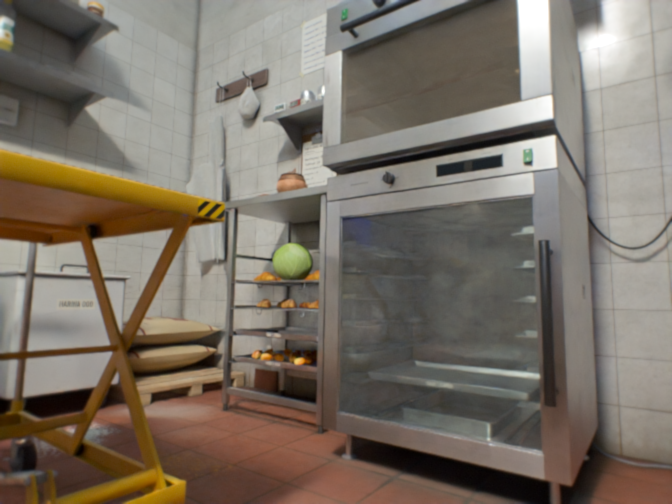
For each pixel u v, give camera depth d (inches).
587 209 58.28
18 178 21.21
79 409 70.14
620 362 54.39
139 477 28.30
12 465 43.02
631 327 54.11
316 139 84.84
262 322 90.89
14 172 21.09
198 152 110.06
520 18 40.44
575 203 47.13
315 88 89.16
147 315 99.84
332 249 51.69
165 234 104.71
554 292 37.39
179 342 90.17
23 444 43.40
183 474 45.13
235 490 41.61
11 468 45.86
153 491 29.28
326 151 52.34
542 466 36.54
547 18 39.03
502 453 38.46
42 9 80.83
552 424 36.43
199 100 112.16
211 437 57.29
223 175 96.07
